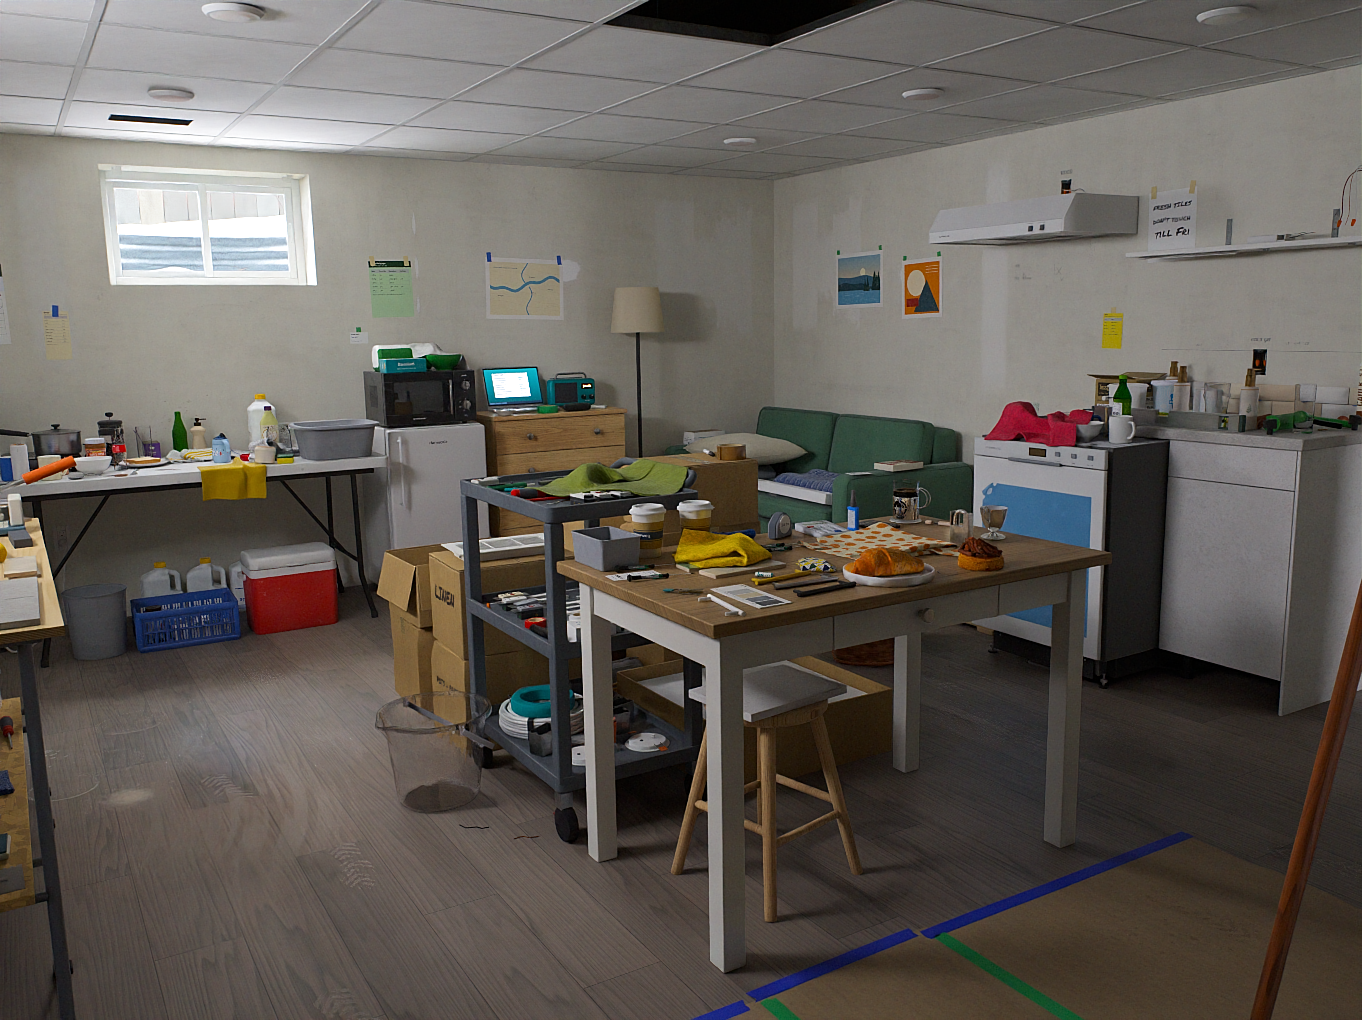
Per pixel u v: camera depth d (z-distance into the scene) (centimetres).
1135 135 463.8
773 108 446.9
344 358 559.3
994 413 545.1
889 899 256.9
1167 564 399.2
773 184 677.4
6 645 207.7
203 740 364.0
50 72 364.6
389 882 268.9
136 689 417.0
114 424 488.5
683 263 652.4
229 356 531.5
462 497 325.1
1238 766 328.5
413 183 565.4
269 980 229.6
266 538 551.5
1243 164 425.8
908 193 580.1
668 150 552.4
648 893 261.5
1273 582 366.1
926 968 229.4
